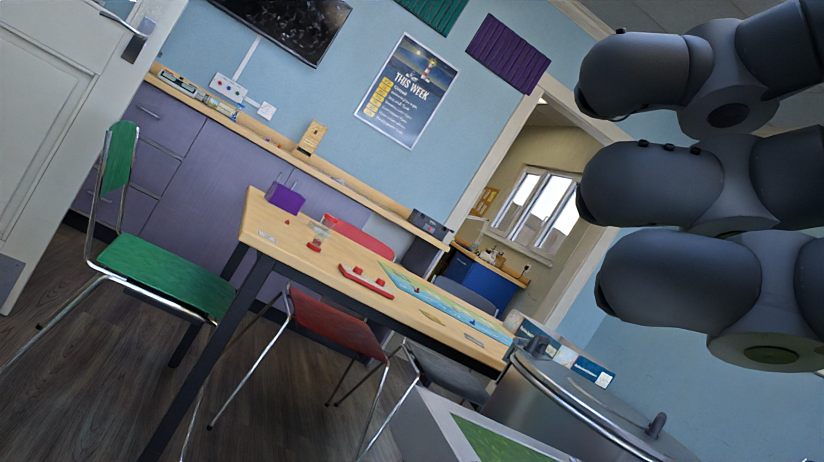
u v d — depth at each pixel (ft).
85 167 5.723
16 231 5.662
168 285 5.028
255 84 10.995
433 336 4.662
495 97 12.303
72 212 9.302
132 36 5.542
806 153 0.412
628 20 11.622
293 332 10.683
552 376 3.584
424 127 11.996
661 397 11.622
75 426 4.900
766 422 9.545
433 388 12.370
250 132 9.470
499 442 0.951
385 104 11.678
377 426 8.663
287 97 11.201
